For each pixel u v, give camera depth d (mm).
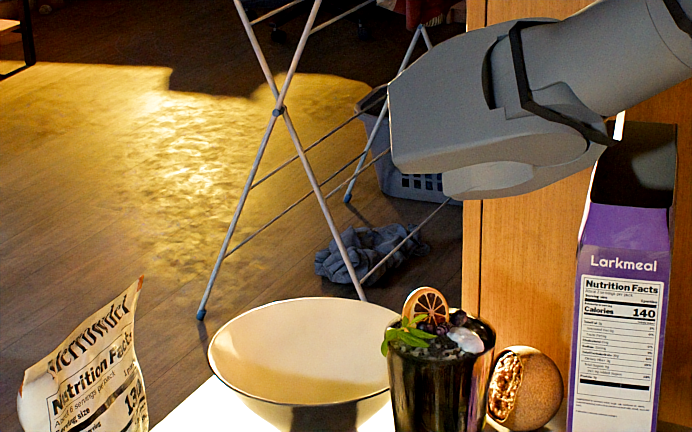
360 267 2996
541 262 1193
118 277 3086
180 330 2836
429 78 786
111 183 3645
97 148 3911
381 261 2762
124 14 5398
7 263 3169
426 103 781
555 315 1208
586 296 890
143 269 3124
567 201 1157
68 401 868
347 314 1183
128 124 4109
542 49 742
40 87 4485
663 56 693
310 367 1175
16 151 3899
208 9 5451
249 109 4225
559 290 1196
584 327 900
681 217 1113
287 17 4955
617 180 1050
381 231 3146
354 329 1178
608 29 707
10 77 4601
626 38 699
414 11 2491
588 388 918
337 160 3781
